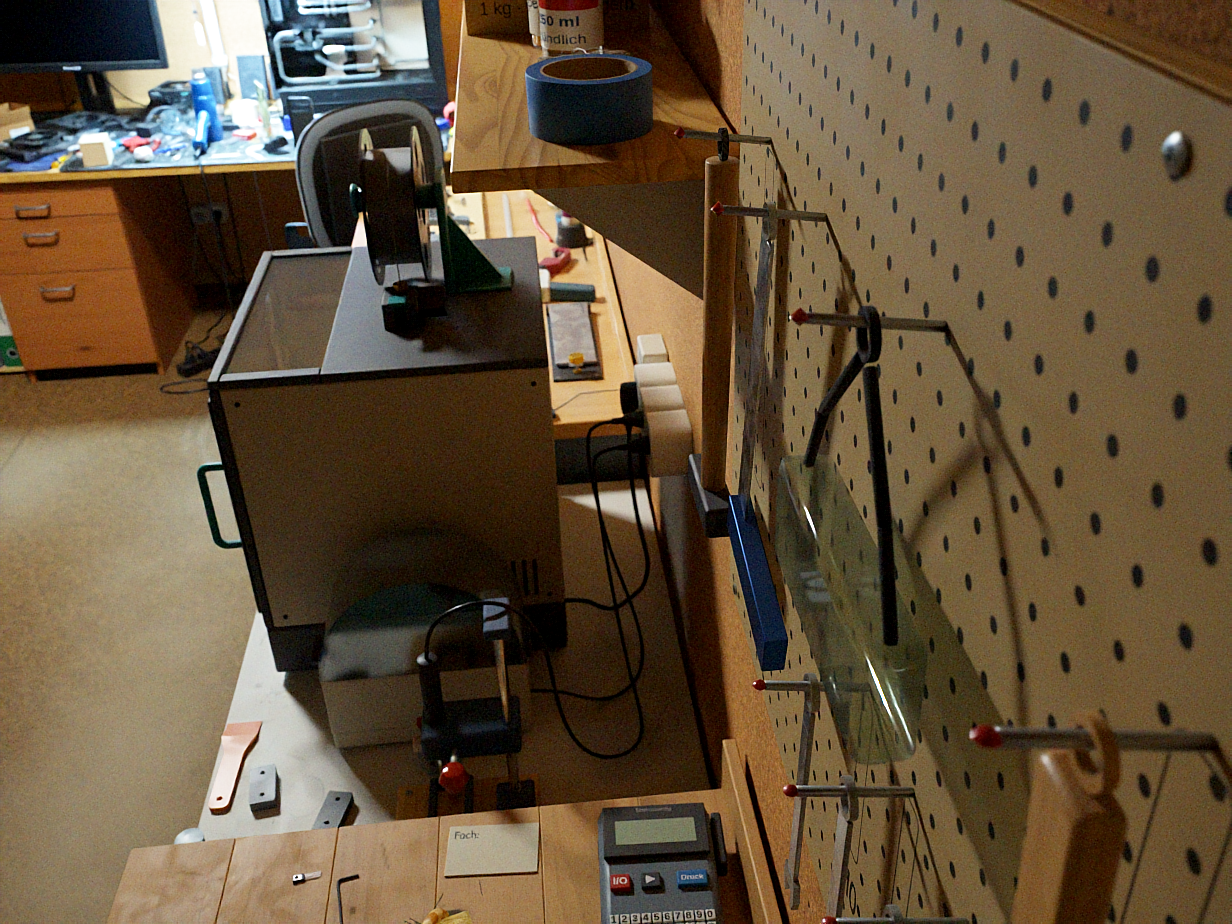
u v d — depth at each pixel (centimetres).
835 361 61.6
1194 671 29.5
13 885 226.2
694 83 110.3
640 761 146.5
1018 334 38.4
